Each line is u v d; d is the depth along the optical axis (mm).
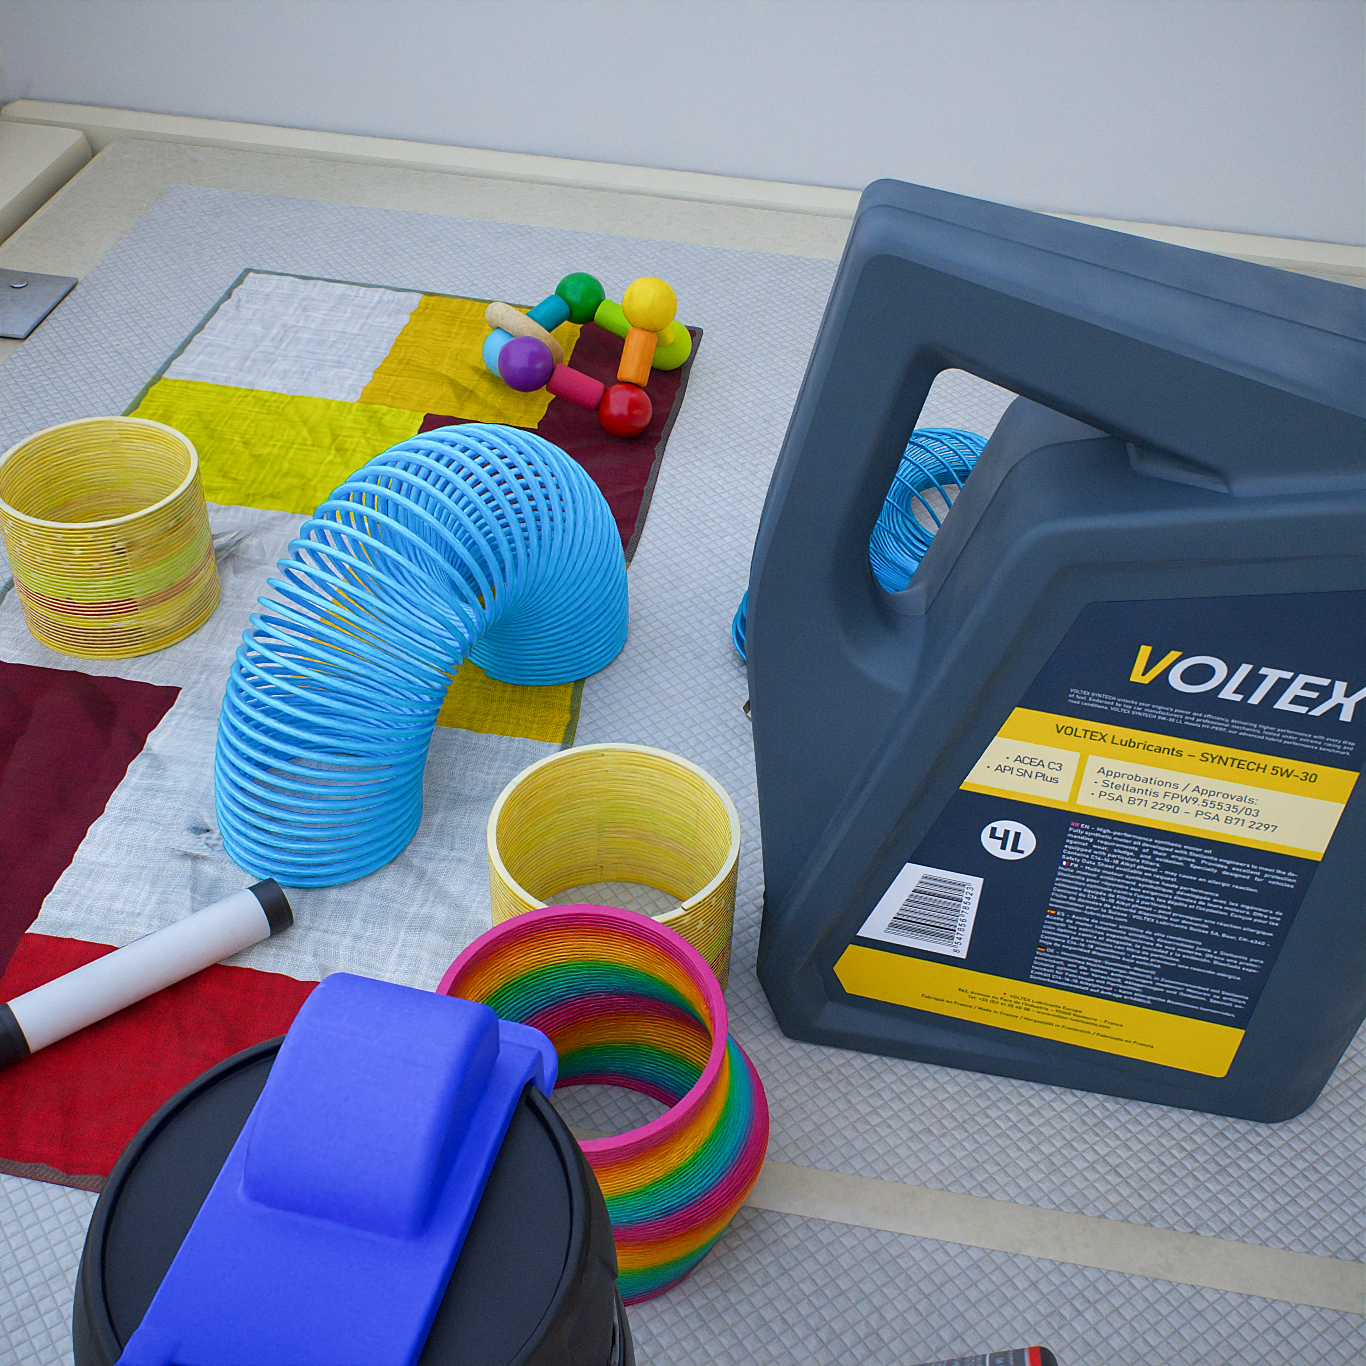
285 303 854
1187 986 473
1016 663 417
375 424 773
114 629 633
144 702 625
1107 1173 490
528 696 636
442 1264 195
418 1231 197
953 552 441
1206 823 434
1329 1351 451
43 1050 507
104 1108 492
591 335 841
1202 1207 482
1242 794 425
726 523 726
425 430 770
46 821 578
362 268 887
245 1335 188
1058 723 425
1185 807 432
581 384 754
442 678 550
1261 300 385
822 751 457
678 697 640
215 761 561
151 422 655
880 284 369
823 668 443
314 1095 199
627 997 480
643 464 756
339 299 859
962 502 449
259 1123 199
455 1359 192
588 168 994
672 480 749
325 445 758
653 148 1003
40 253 888
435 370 810
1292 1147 499
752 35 950
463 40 980
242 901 532
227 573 681
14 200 944
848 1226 474
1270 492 374
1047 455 407
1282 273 399
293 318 843
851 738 452
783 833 478
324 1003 208
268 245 902
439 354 822
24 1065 502
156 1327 188
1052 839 450
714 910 491
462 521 546
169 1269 193
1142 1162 493
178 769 599
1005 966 486
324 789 537
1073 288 367
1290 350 370
